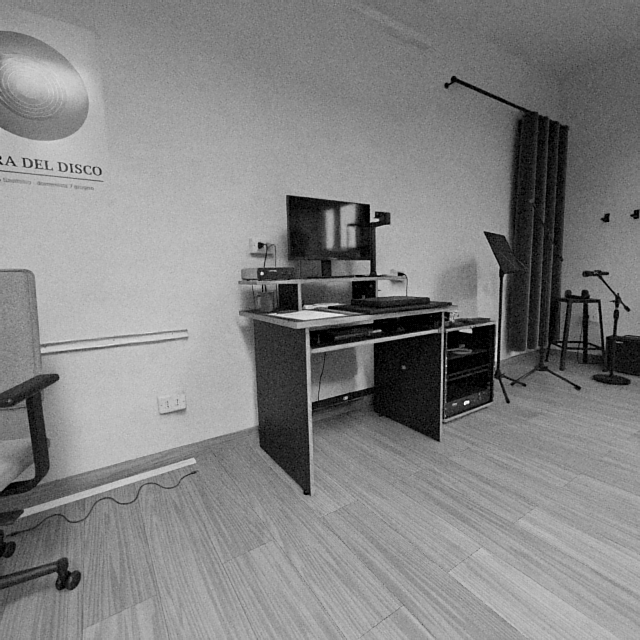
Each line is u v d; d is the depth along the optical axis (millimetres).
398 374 2155
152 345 1725
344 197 2268
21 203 1414
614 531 1267
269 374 1733
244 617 982
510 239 3355
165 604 1027
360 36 2225
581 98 3452
